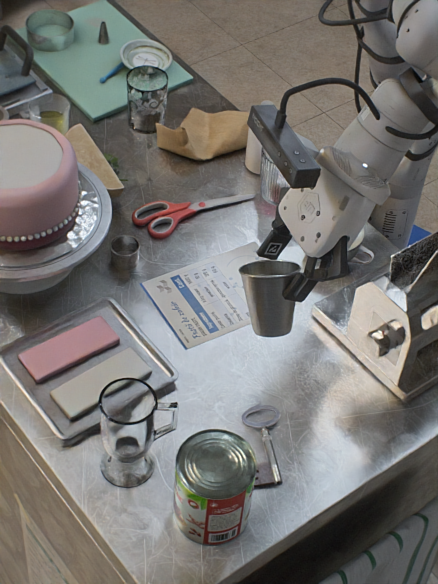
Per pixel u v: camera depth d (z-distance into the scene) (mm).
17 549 1861
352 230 1282
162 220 1790
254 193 1862
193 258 1749
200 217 1813
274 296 1329
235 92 3500
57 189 1552
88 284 1695
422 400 1593
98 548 1445
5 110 1794
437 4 1187
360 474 1500
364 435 1544
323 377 1607
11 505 1756
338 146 1265
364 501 1547
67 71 2027
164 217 1790
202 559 1396
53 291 1680
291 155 1180
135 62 2042
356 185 1218
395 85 1224
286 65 3617
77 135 1810
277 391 1584
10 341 1608
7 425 1561
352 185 1219
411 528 1588
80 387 1542
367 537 1664
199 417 1543
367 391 1597
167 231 1770
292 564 1524
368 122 1236
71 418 1513
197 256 1752
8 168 1562
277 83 3548
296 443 1526
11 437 1570
